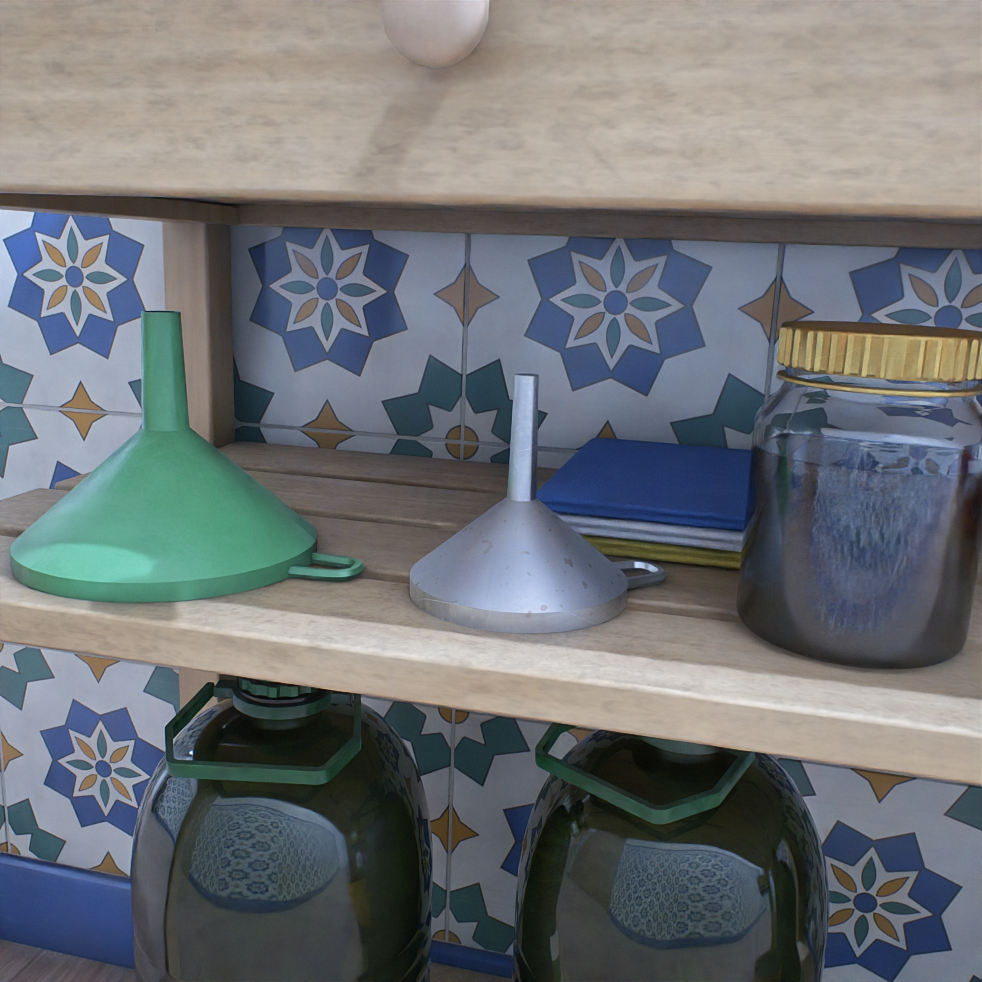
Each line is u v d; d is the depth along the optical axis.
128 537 0.395
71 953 0.866
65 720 0.825
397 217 0.640
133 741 0.812
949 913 0.676
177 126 0.325
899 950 0.691
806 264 0.609
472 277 0.661
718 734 0.325
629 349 0.646
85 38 0.326
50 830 0.855
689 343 0.636
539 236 0.645
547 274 0.649
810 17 0.273
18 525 0.484
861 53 0.272
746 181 0.286
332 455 0.678
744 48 0.279
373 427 0.702
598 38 0.288
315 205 0.624
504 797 0.740
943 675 0.346
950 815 0.661
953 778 0.309
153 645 0.371
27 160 0.341
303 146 0.316
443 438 0.691
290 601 0.395
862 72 0.273
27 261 0.740
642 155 0.292
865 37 0.271
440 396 0.685
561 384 0.662
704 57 0.282
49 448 0.771
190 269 0.661
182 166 0.327
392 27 0.273
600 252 0.638
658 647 0.362
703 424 0.645
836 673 0.345
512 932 0.764
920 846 0.671
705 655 0.356
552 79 0.293
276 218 0.660
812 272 0.609
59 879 0.850
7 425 0.775
